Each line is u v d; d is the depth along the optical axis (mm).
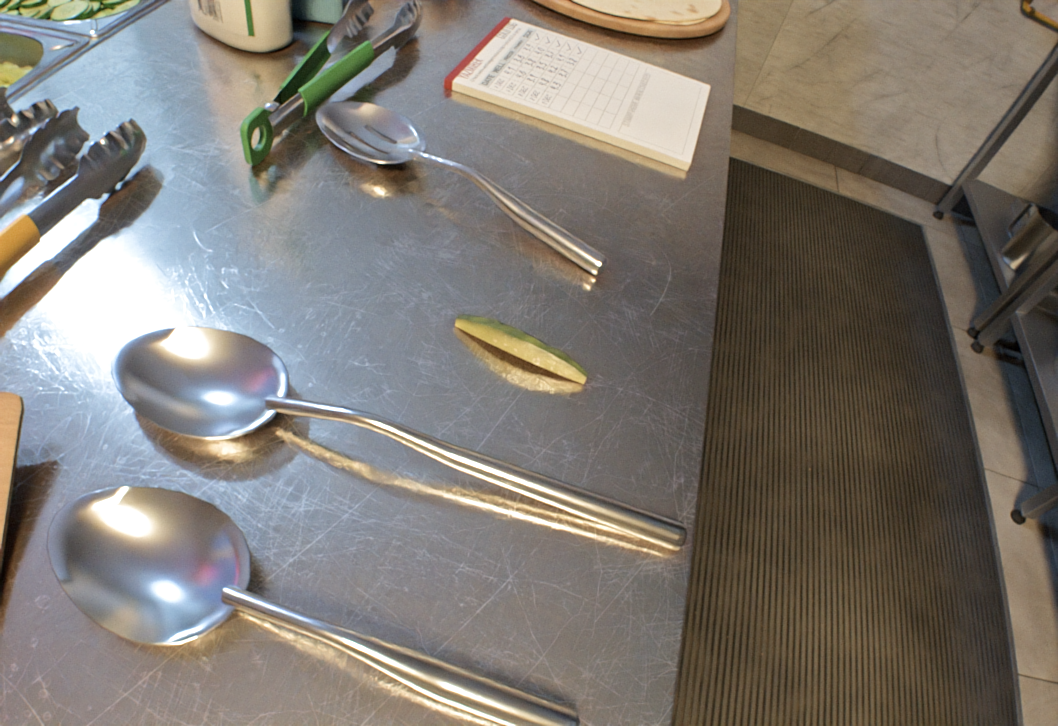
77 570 221
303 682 224
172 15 493
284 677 224
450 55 524
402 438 268
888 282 1976
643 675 250
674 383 348
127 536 238
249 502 261
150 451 265
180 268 330
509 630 251
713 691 1106
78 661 210
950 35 1900
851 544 1350
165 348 288
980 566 1378
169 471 262
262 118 378
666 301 387
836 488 1435
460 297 356
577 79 523
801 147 2356
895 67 2036
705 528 1307
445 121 461
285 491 268
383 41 477
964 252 2202
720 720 1077
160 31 475
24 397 267
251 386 289
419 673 217
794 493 1404
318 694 223
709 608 1204
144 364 281
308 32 509
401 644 239
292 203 377
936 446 1579
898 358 1758
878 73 2070
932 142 2197
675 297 391
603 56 560
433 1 586
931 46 1946
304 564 251
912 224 2239
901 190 2372
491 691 220
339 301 337
